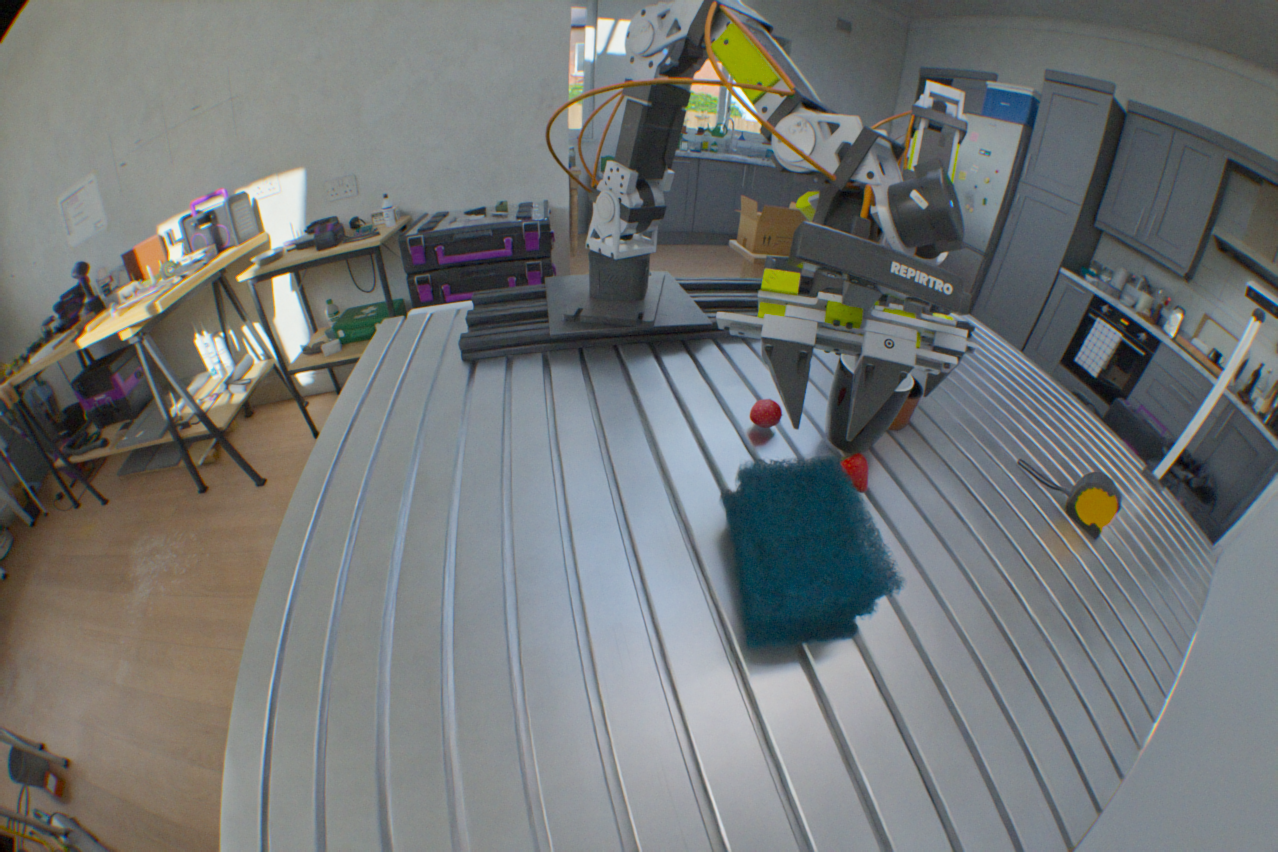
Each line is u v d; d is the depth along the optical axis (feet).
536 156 4.428
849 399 1.272
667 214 11.390
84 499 2.968
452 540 1.093
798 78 0.961
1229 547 0.854
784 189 11.452
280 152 3.193
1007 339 8.336
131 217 2.462
